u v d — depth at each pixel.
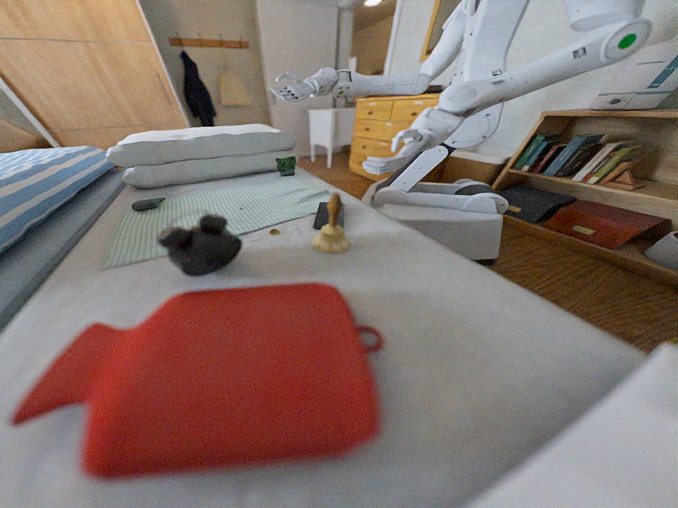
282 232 0.509
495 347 0.257
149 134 0.890
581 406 0.206
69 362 0.221
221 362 0.204
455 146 0.755
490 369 0.237
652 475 0.131
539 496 0.133
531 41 1.193
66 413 0.217
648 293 0.861
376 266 0.392
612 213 1.034
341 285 0.355
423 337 0.272
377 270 0.383
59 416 0.215
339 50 2.583
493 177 1.343
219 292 0.293
